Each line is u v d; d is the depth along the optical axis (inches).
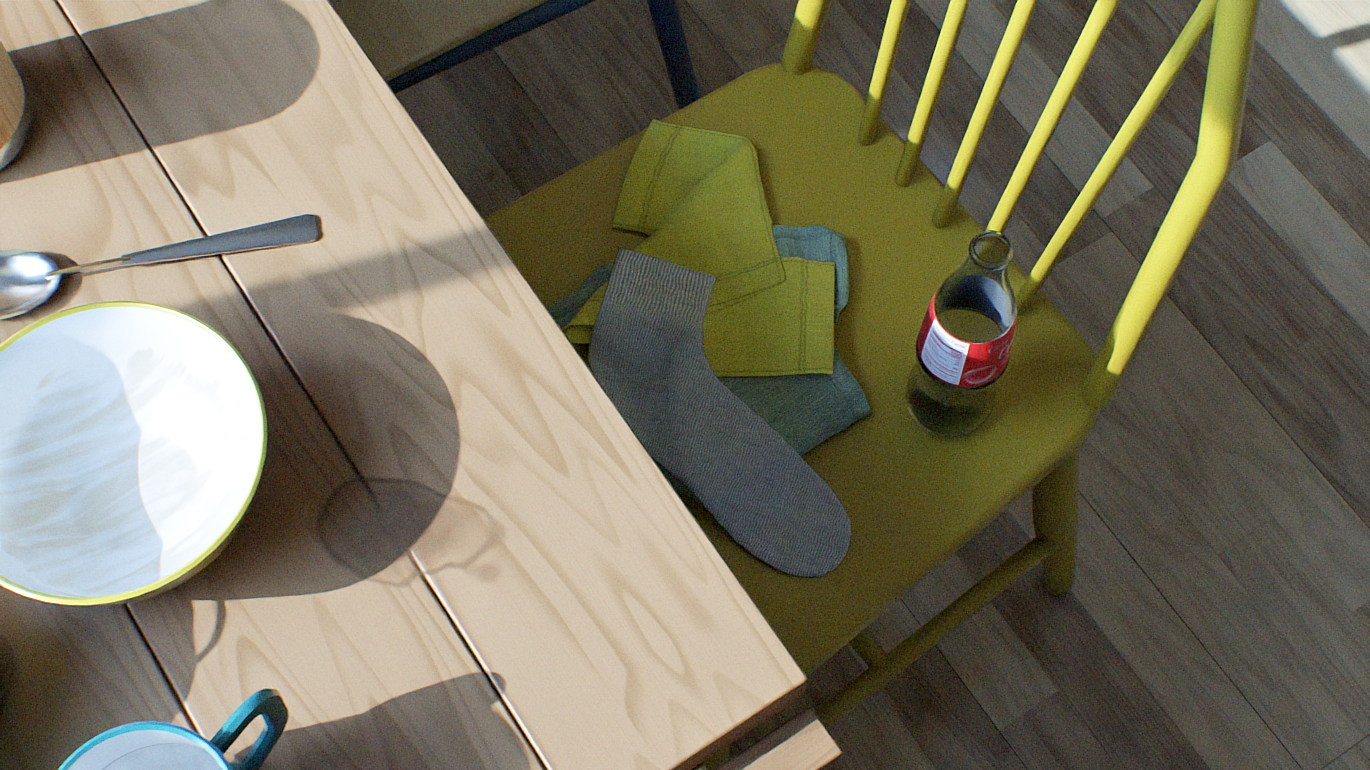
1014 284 51.76
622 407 49.71
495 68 75.46
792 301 50.25
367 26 55.27
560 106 74.73
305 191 39.15
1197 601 66.29
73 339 35.70
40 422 36.10
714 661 35.01
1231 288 71.36
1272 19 76.38
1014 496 49.49
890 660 58.21
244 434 35.73
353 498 36.35
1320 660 65.41
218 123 39.83
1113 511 67.67
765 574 48.33
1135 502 67.81
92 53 40.60
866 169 53.27
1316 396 69.52
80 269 38.01
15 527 35.20
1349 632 65.82
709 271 51.26
